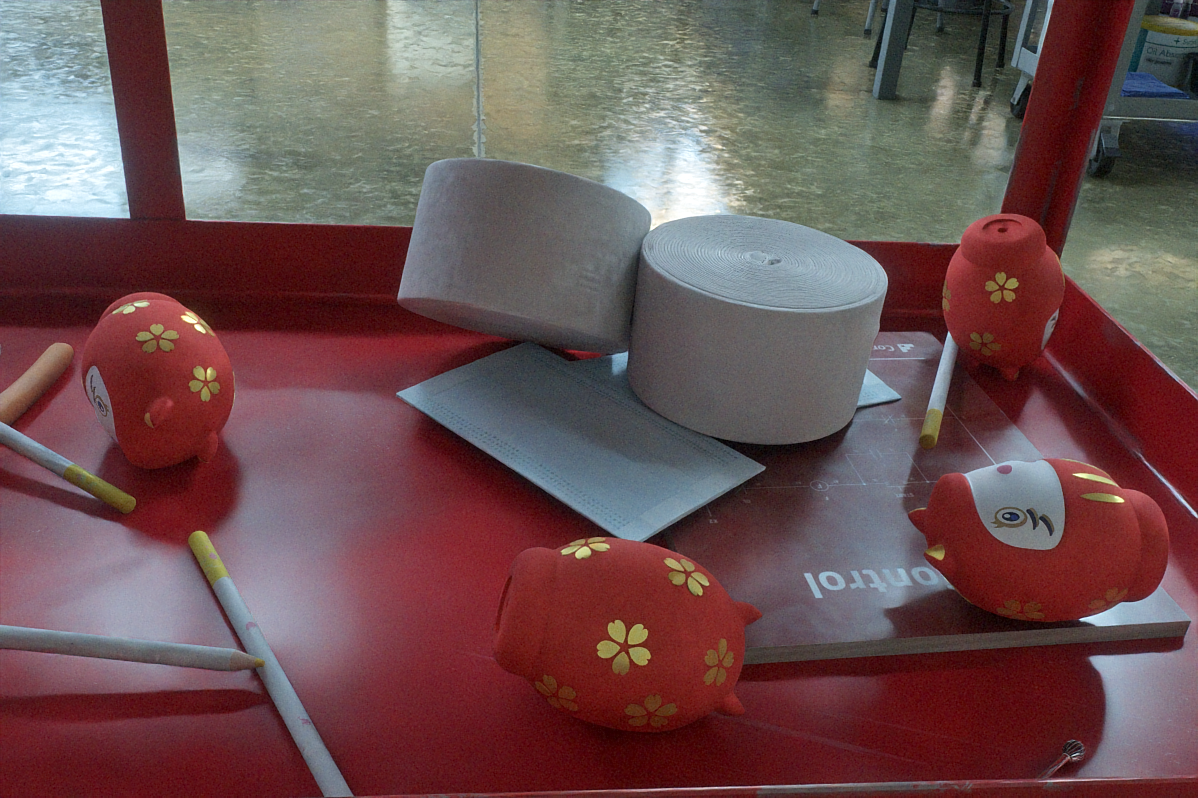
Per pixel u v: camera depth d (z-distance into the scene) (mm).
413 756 416
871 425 630
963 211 2441
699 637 405
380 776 407
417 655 462
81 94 2722
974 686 469
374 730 426
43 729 415
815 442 610
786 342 562
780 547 527
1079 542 452
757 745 433
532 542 532
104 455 569
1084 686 474
